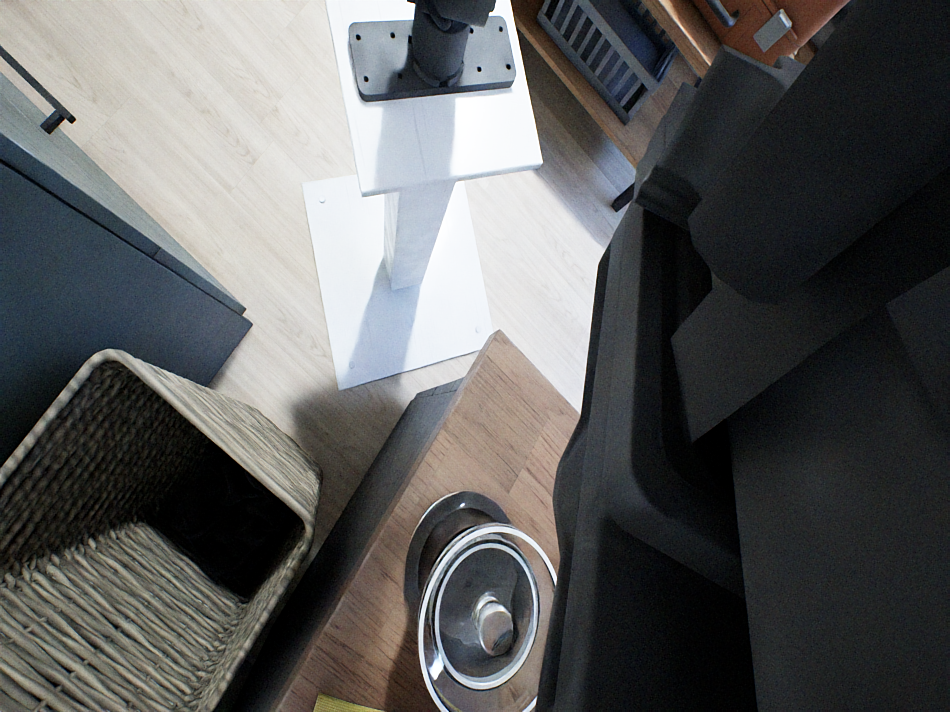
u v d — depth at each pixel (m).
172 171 0.950
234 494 0.778
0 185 0.333
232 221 0.974
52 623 0.512
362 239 1.039
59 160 0.440
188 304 0.674
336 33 0.400
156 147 0.945
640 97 1.081
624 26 1.115
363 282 1.030
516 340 1.139
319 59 1.063
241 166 0.990
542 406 0.338
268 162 1.007
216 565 0.732
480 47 0.429
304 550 0.502
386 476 0.554
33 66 0.896
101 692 0.493
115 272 0.494
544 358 1.157
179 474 0.806
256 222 0.988
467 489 0.315
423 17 0.354
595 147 1.266
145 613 0.614
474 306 1.102
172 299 0.627
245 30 1.021
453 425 0.317
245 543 0.804
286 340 0.982
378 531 0.303
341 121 1.064
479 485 0.318
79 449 0.517
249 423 0.722
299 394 0.979
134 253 0.504
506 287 1.145
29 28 0.900
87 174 0.546
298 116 1.036
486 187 1.156
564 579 0.069
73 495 0.554
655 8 0.786
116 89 0.934
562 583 0.067
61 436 0.476
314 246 1.007
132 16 0.956
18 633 0.472
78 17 0.927
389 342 1.034
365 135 0.399
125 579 0.634
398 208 0.609
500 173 0.442
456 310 1.088
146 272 0.542
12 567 0.514
